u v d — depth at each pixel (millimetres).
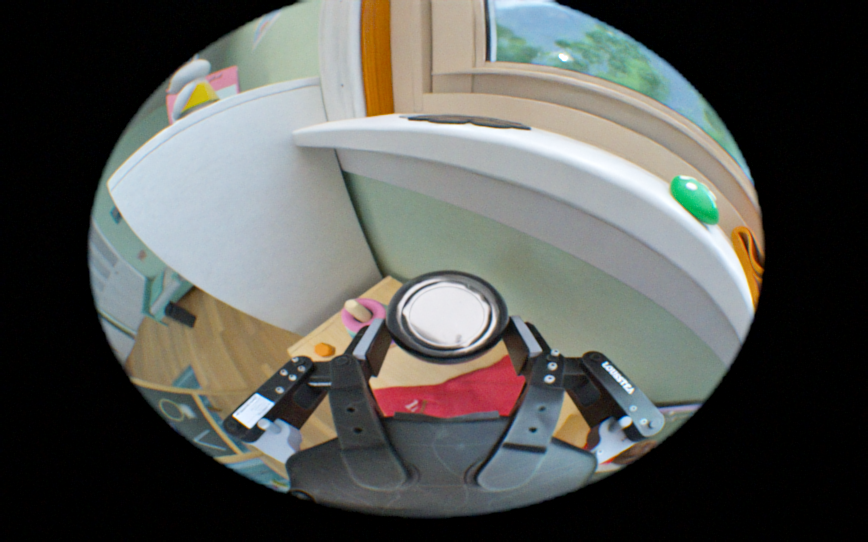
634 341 140
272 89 100
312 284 358
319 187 254
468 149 77
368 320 298
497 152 70
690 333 64
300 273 319
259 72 170
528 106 105
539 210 130
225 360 797
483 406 239
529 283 216
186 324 837
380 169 209
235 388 640
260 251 232
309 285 352
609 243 105
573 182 59
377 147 110
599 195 54
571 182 59
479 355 76
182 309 866
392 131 93
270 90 100
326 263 358
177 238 114
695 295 54
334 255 364
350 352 76
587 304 172
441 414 239
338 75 121
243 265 217
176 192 91
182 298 1115
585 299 170
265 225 220
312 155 211
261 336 1027
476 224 205
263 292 268
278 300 304
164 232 94
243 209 180
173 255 114
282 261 274
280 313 322
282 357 938
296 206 243
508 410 232
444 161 91
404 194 244
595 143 96
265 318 293
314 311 405
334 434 563
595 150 78
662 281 81
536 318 256
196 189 113
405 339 82
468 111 140
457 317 85
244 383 703
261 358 897
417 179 187
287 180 208
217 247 171
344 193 296
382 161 197
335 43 73
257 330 1057
